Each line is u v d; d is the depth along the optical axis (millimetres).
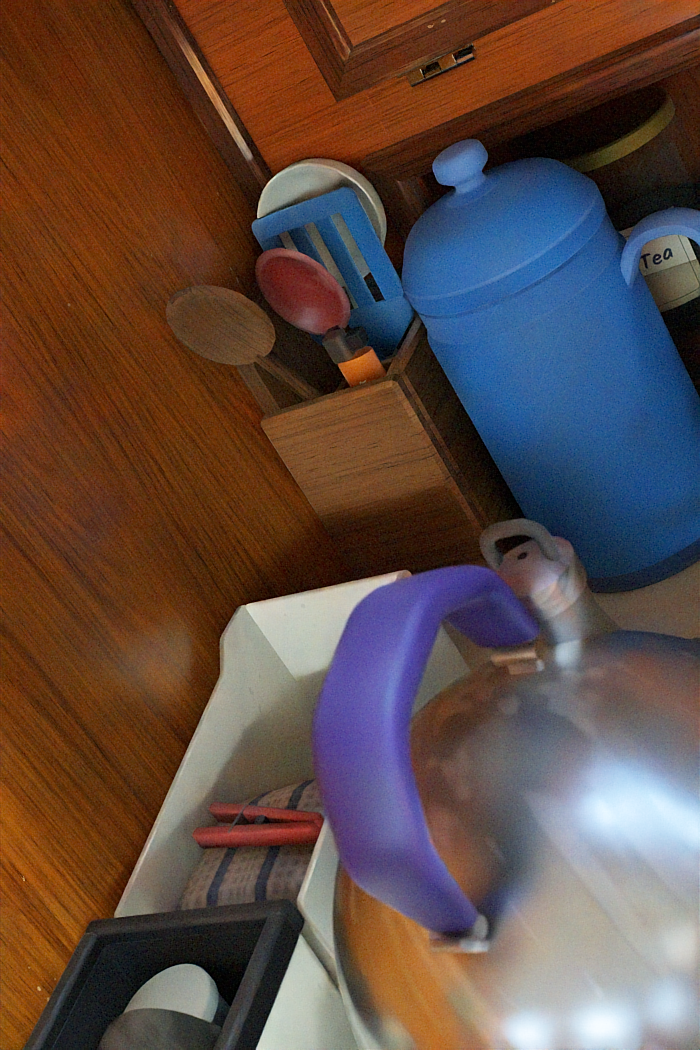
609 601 839
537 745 465
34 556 685
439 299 758
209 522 802
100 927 647
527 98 802
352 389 826
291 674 809
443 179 760
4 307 705
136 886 678
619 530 809
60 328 735
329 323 844
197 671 766
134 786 709
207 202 867
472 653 866
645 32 774
